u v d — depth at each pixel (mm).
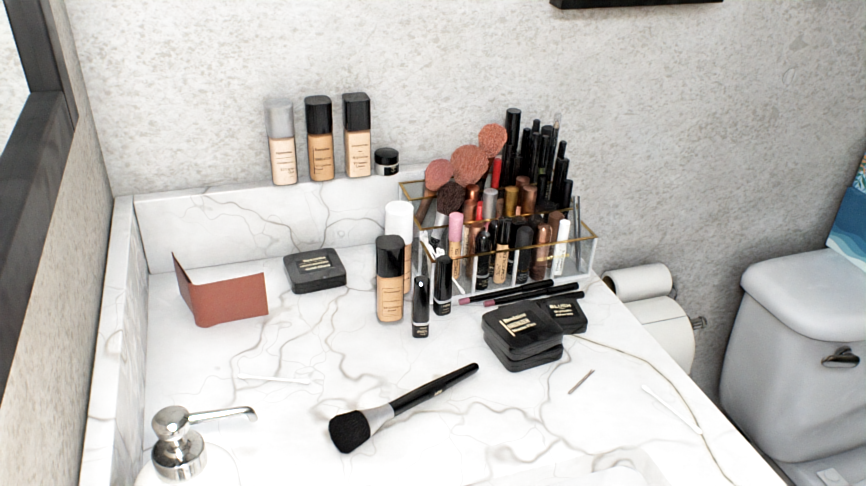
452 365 717
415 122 859
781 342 1120
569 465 625
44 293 451
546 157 867
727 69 969
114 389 530
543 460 616
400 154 876
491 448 625
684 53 932
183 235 816
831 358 1045
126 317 621
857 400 1186
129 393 580
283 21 744
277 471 595
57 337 467
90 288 594
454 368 713
